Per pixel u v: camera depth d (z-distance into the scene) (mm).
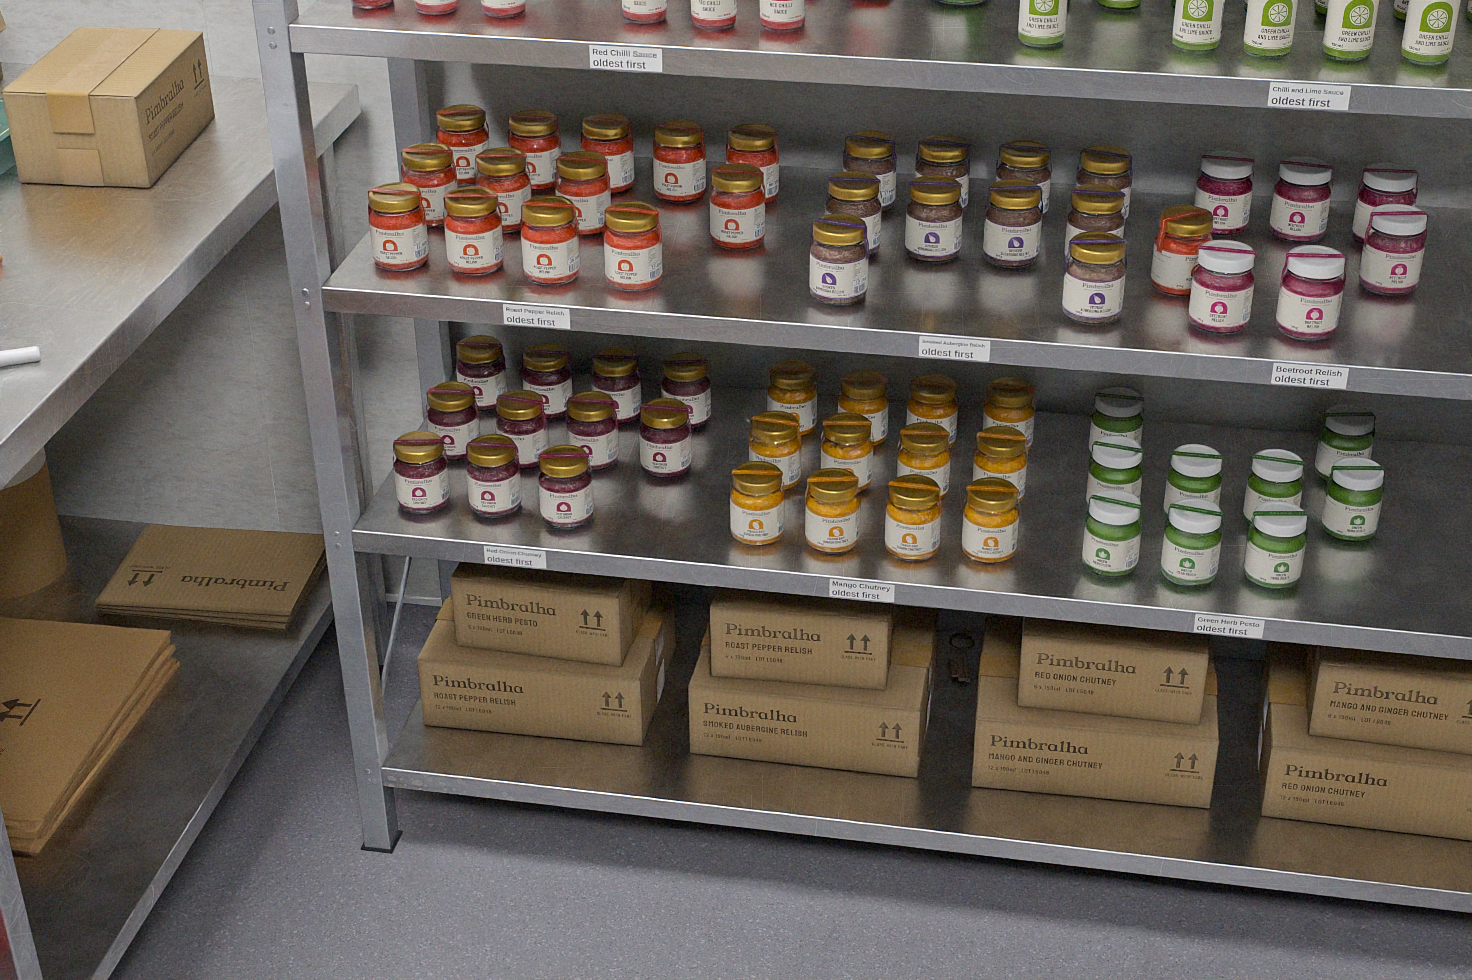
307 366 2359
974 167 2557
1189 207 2264
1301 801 2536
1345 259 2152
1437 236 2397
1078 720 2549
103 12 2666
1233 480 2552
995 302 2257
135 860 2385
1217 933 2583
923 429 2497
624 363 2650
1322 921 2601
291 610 2775
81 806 2468
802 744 2631
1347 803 2524
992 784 2604
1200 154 2496
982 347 2190
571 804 2625
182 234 2232
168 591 2815
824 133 2570
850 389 2587
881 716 2586
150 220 2264
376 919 2615
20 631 2696
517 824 2770
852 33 2112
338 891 2660
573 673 2642
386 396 2888
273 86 2186
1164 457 2601
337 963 2549
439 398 2573
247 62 2665
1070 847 2513
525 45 2110
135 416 2985
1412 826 2523
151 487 3046
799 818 2568
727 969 2535
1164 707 2532
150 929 2603
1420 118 2426
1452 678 2436
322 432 2402
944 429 2494
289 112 2198
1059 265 2337
